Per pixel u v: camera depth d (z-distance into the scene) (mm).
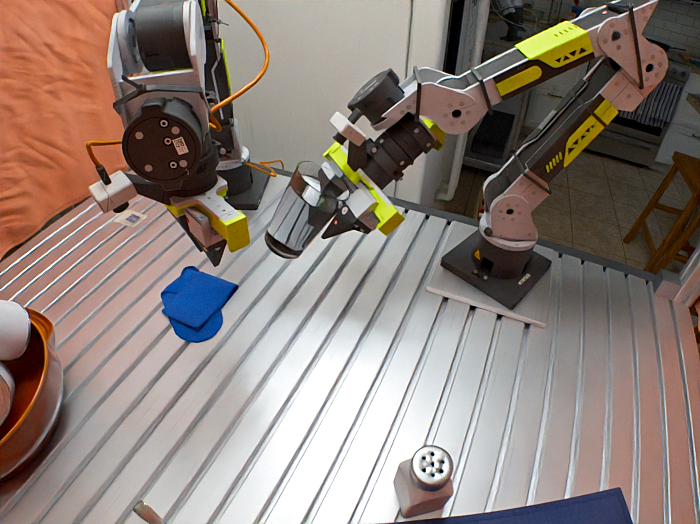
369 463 436
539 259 659
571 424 463
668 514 365
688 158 1718
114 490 396
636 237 2223
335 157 589
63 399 477
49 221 1552
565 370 524
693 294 590
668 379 502
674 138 2636
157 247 711
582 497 392
